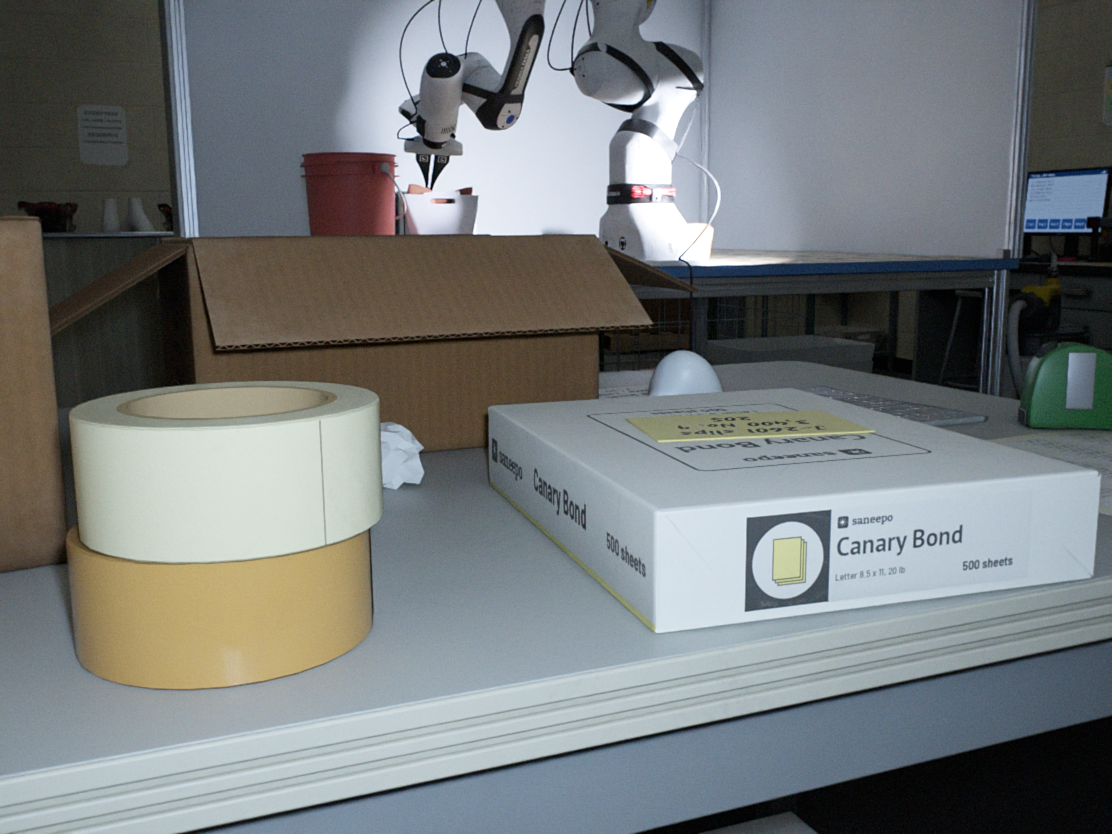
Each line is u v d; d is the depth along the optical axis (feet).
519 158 9.979
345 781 1.218
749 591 1.462
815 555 1.484
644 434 1.920
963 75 7.141
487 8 9.664
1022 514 1.578
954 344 17.168
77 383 9.370
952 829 5.410
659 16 10.205
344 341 2.197
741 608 1.466
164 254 2.442
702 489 1.521
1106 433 2.771
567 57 9.976
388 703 1.240
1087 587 1.634
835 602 1.510
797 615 1.500
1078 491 1.604
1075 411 2.813
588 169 10.215
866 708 1.631
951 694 1.695
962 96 7.163
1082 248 16.695
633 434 1.922
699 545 1.430
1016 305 8.893
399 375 2.559
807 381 3.755
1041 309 9.103
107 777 1.116
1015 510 1.573
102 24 17.028
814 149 8.822
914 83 7.607
